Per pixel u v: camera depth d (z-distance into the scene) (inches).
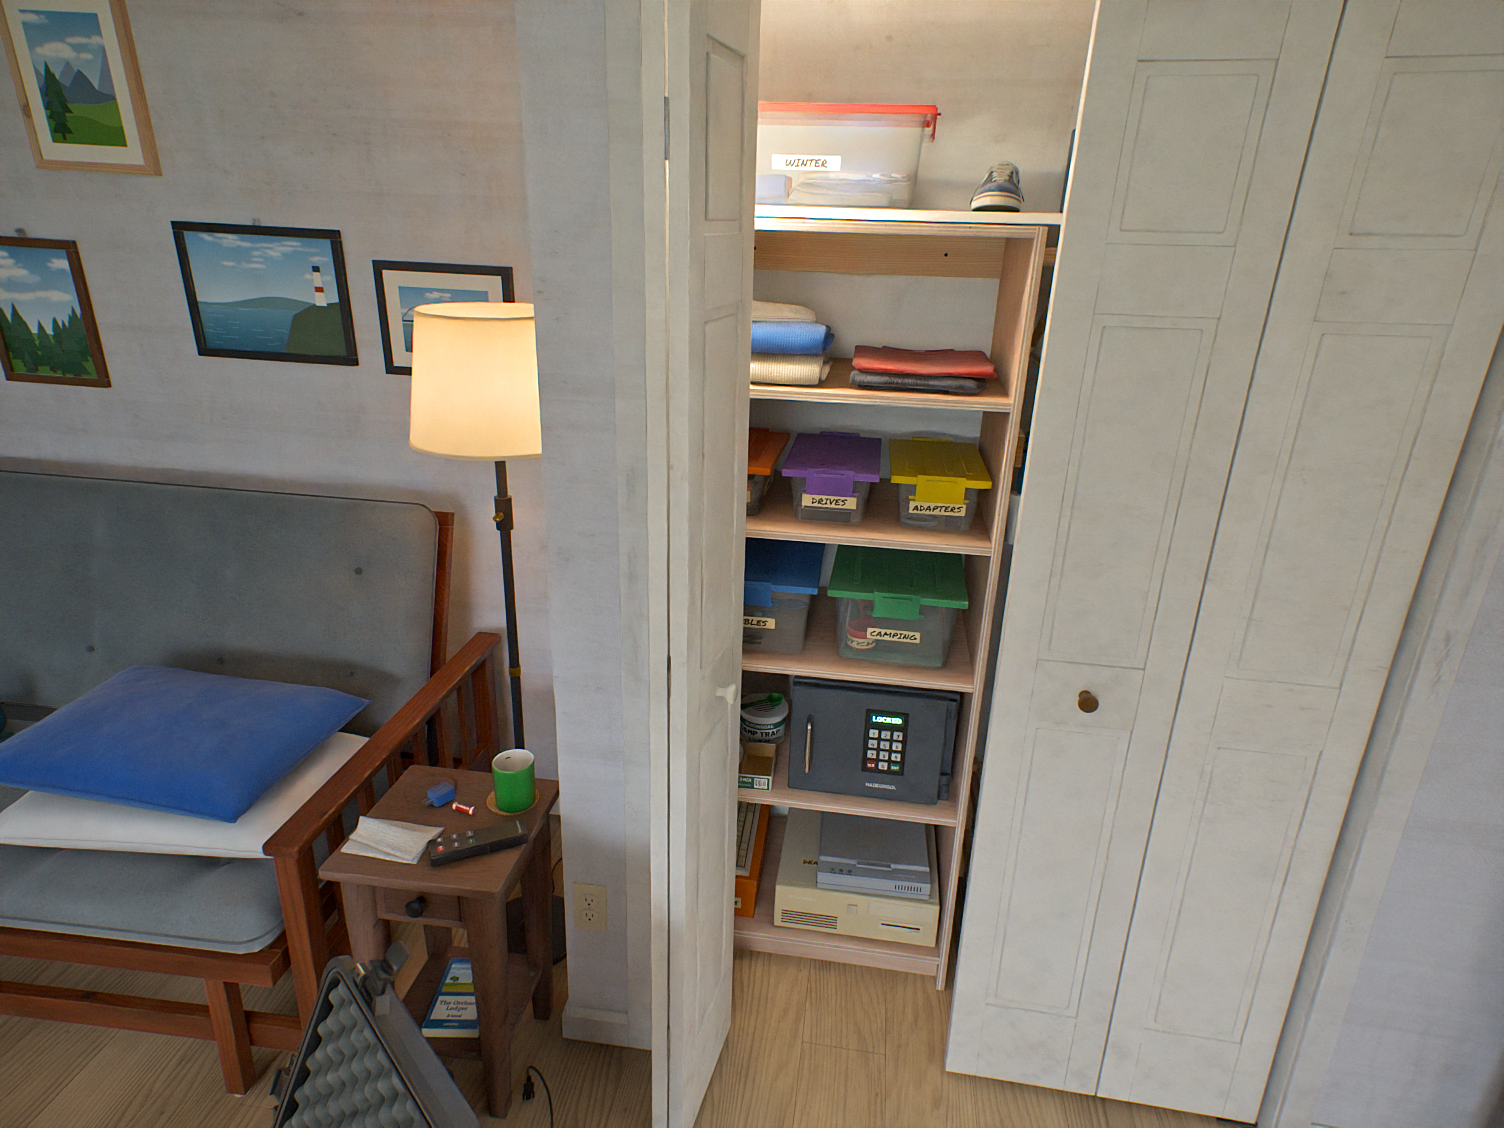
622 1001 76.59
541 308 57.20
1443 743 58.58
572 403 59.06
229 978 68.26
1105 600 59.98
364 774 72.03
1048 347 54.97
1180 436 55.77
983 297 80.27
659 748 56.77
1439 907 62.58
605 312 56.70
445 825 68.36
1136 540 58.31
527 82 52.79
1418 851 61.39
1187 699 61.51
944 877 84.06
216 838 69.28
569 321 57.23
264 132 84.47
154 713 72.83
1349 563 56.94
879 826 88.46
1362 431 54.20
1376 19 47.40
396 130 82.66
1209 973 68.84
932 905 82.43
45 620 90.02
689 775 57.74
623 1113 72.13
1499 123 48.25
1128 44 49.17
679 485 50.50
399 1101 44.41
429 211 84.72
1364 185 49.98
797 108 65.96
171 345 93.17
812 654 77.32
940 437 85.07
